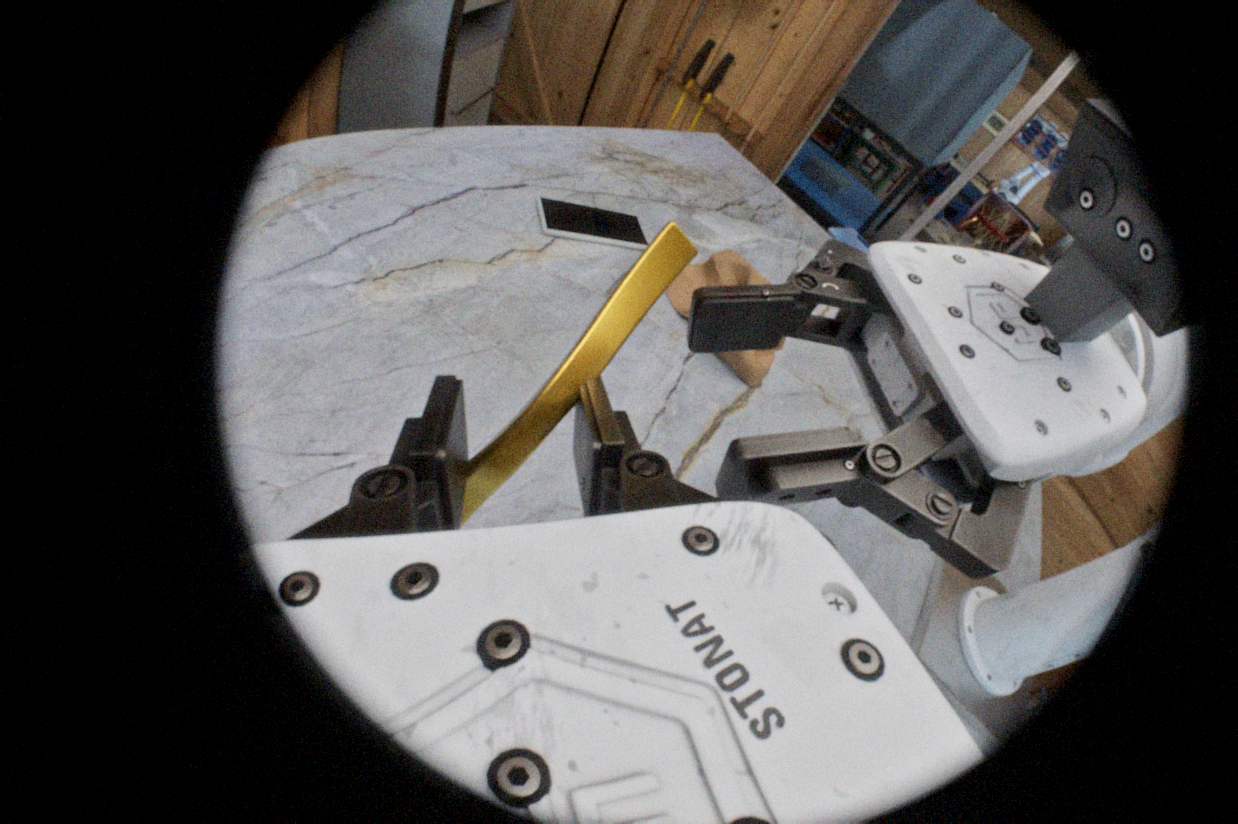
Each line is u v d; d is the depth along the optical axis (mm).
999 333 140
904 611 427
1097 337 143
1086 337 140
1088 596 330
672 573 56
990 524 119
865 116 2550
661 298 546
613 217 586
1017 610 391
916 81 2290
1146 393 147
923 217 812
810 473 121
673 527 64
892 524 129
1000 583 507
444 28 1012
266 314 294
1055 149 5700
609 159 704
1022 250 6038
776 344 176
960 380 124
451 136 542
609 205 619
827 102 1313
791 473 120
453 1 960
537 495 327
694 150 907
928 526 119
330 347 310
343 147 436
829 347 675
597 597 50
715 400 483
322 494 252
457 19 994
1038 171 5487
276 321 296
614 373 436
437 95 1147
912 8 2126
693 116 1487
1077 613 332
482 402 350
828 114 4596
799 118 1290
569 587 51
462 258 430
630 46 1329
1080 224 127
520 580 50
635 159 749
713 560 59
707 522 66
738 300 151
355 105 1152
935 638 404
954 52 2118
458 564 50
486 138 577
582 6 1324
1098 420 124
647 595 52
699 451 428
